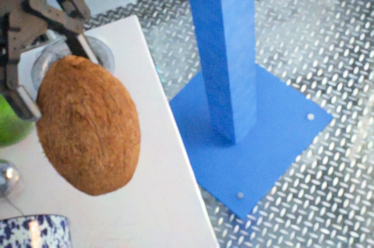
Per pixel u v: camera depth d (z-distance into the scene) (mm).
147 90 766
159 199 700
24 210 715
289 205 1700
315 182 1720
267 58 1920
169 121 743
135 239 682
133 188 710
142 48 796
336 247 1632
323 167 1737
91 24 2015
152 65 782
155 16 2049
